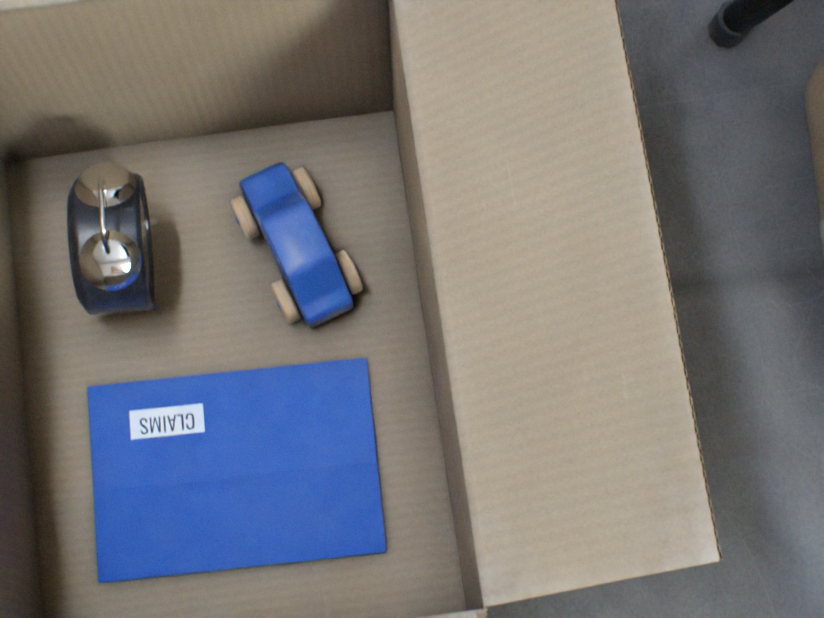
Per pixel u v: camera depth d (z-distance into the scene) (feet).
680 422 2.852
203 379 4.042
